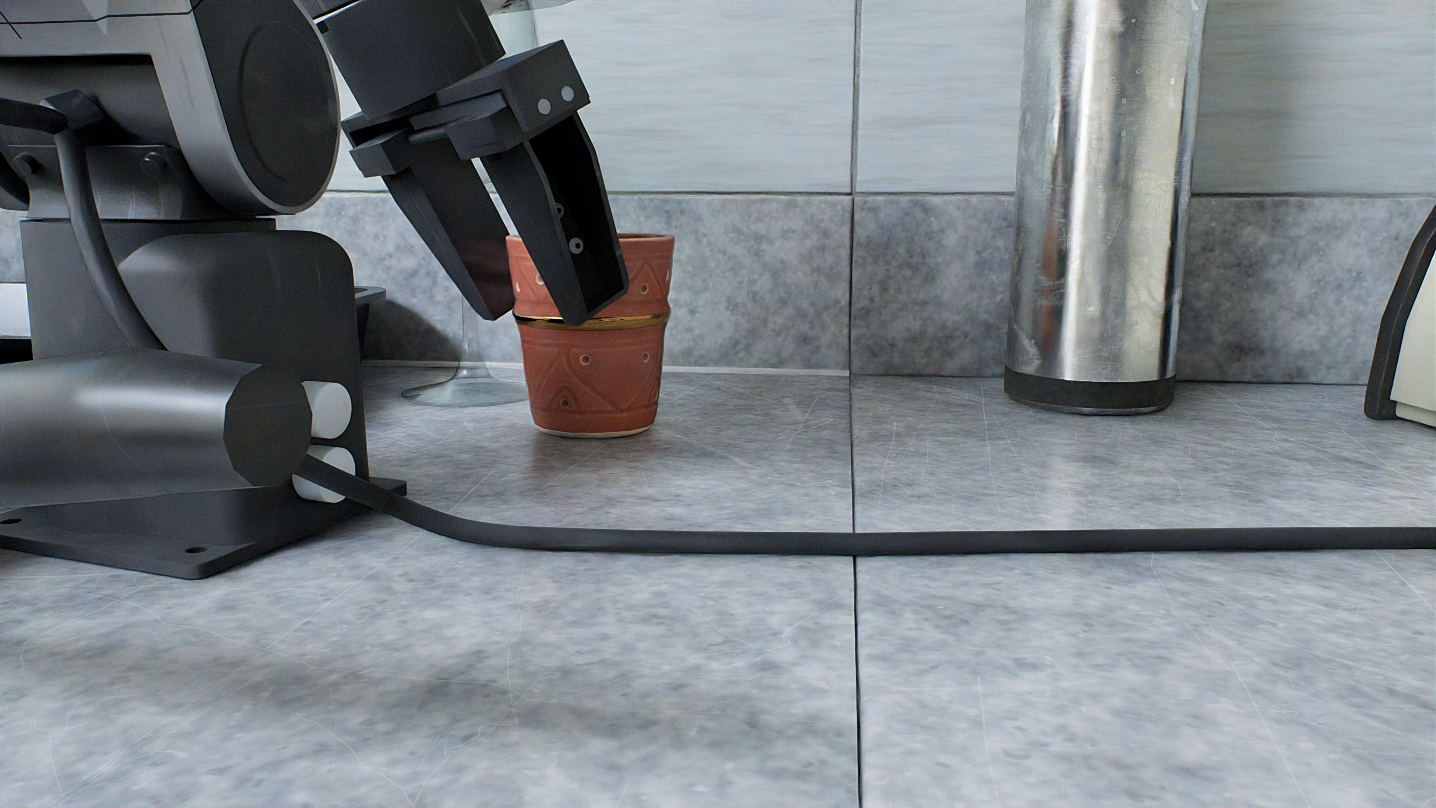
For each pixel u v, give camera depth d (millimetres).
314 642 252
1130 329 490
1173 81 473
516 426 475
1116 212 480
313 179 334
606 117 605
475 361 627
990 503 363
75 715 218
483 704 223
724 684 232
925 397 542
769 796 190
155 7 277
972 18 575
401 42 382
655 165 607
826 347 604
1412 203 557
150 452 141
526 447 438
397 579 292
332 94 342
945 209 583
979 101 583
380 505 315
